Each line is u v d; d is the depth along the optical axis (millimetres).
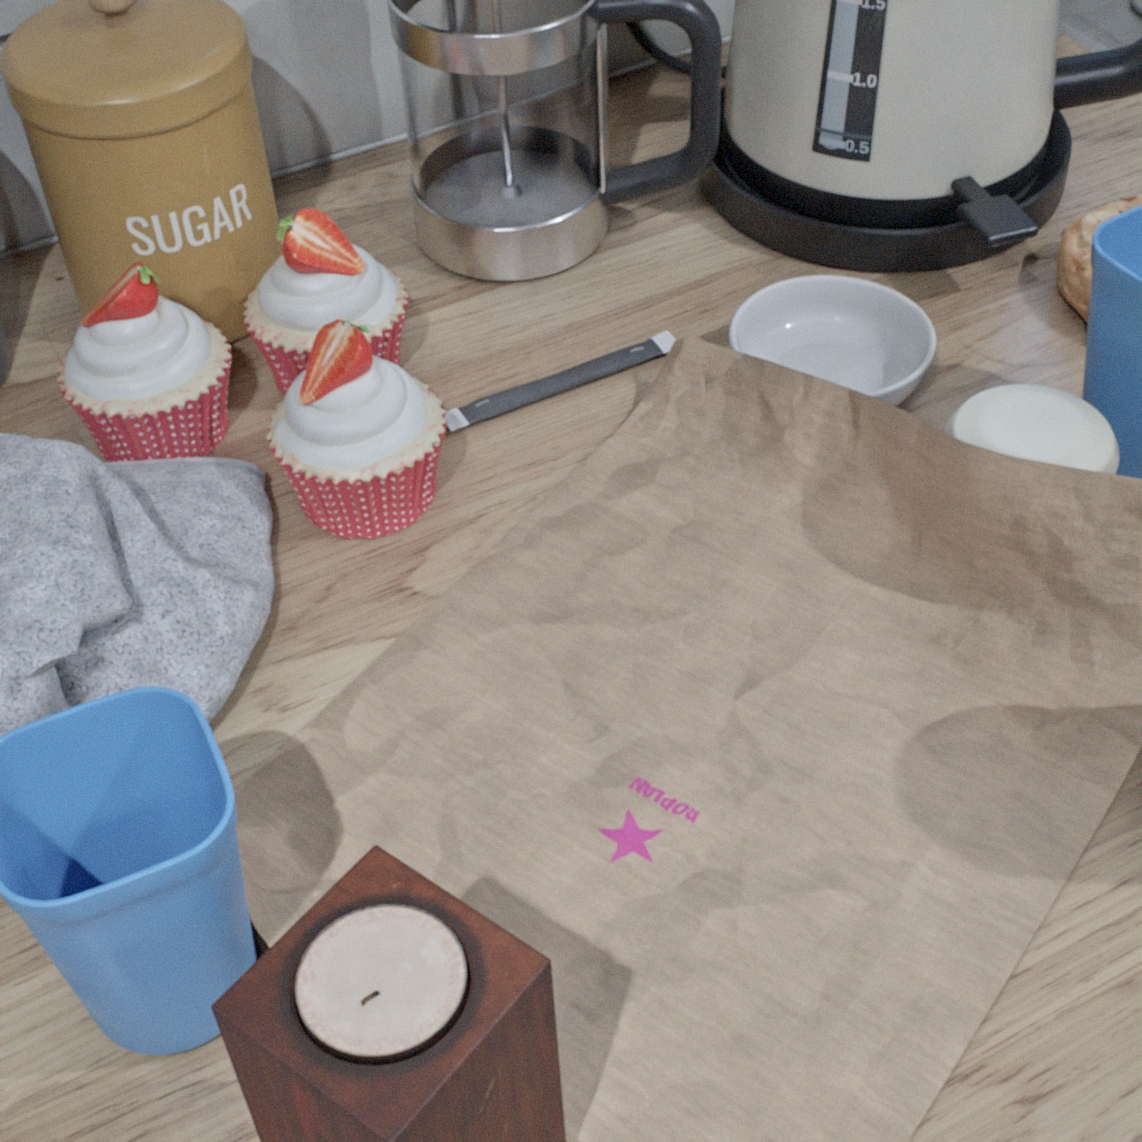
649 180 757
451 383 712
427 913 381
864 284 703
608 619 607
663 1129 463
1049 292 744
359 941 377
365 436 613
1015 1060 477
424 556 635
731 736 564
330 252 668
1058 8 735
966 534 589
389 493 627
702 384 678
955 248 751
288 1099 373
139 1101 478
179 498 629
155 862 500
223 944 458
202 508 625
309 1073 356
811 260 764
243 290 724
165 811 487
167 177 670
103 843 486
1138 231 618
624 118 866
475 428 689
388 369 628
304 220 666
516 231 741
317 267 662
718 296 750
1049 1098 469
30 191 779
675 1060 479
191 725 459
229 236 703
